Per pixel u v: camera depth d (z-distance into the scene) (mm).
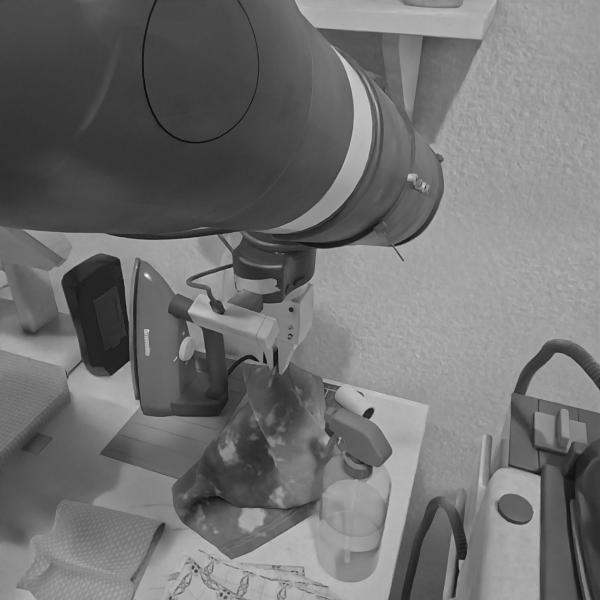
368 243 371
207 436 870
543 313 843
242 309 556
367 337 978
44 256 695
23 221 142
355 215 268
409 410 931
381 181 265
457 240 830
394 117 276
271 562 704
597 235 759
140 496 781
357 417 599
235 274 592
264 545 723
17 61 104
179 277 1057
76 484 796
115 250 1077
